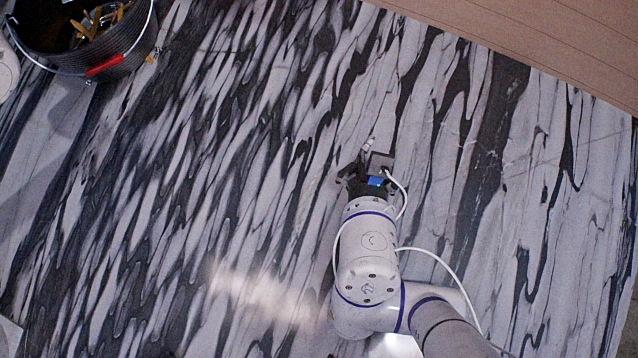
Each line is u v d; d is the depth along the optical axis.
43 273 0.930
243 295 0.924
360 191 0.822
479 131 1.008
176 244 0.948
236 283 0.930
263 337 0.904
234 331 0.906
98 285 0.926
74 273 0.931
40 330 0.899
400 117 1.016
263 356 0.894
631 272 0.927
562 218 0.960
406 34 1.067
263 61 1.049
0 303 0.911
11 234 0.950
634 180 0.981
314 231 0.955
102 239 0.950
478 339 0.532
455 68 1.046
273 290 0.926
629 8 0.718
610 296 0.915
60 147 1.001
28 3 0.891
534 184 0.979
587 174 0.985
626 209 0.964
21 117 1.021
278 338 0.903
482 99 1.027
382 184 0.883
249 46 1.059
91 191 0.976
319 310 0.917
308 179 0.982
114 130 1.010
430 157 0.994
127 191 0.976
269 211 0.965
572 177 0.983
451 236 0.952
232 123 1.012
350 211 0.777
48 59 0.853
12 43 1.074
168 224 0.958
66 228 0.955
